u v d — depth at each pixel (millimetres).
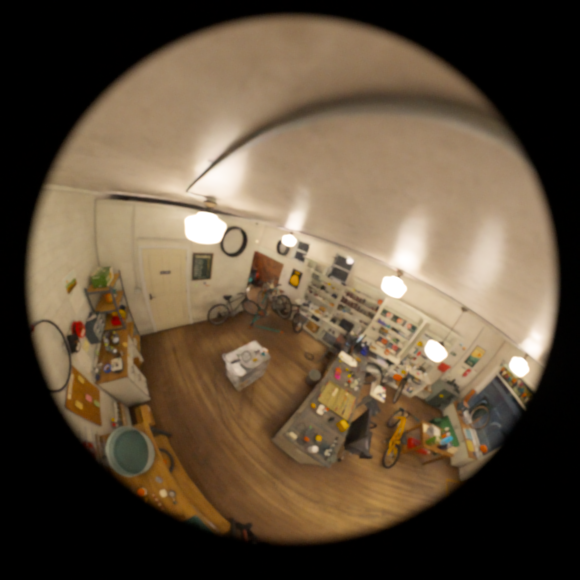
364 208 339
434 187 103
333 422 1017
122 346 738
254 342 2135
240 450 793
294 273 4725
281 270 5120
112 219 712
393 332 2655
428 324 2118
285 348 3136
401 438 740
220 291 3075
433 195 119
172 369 1467
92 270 547
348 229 747
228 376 1809
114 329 787
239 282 3469
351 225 620
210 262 2531
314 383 2324
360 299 3227
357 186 235
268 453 853
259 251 5873
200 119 88
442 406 1263
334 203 408
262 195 585
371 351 3012
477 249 122
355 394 1461
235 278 3299
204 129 115
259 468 607
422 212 184
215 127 115
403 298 2695
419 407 1561
